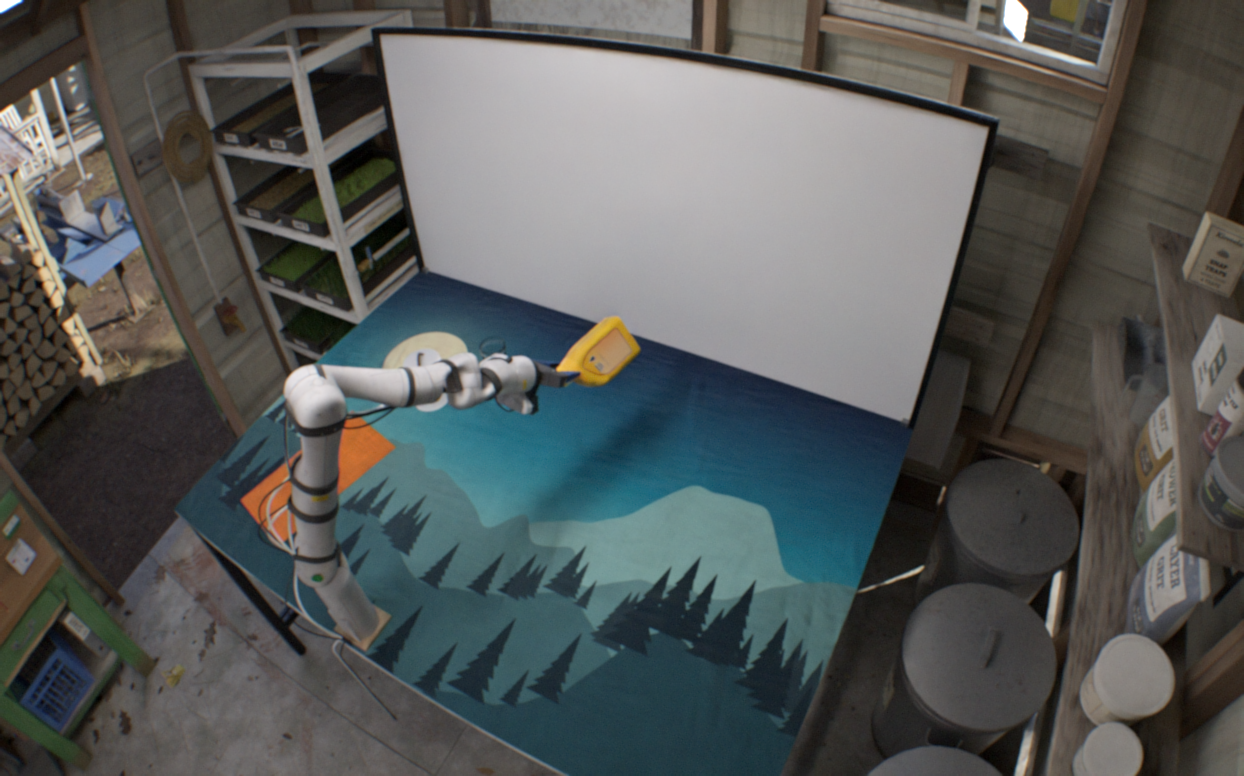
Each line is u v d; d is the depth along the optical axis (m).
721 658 1.535
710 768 1.355
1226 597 1.279
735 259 1.931
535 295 2.349
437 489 1.815
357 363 2.140
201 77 2.028
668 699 1.460
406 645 1.495
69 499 2.658
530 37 1.675
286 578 1.578
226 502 1.719
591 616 1.591
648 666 1.513
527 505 1.799
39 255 2.590
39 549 1.605
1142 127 1.659
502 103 1.876
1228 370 1.101
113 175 5.382
